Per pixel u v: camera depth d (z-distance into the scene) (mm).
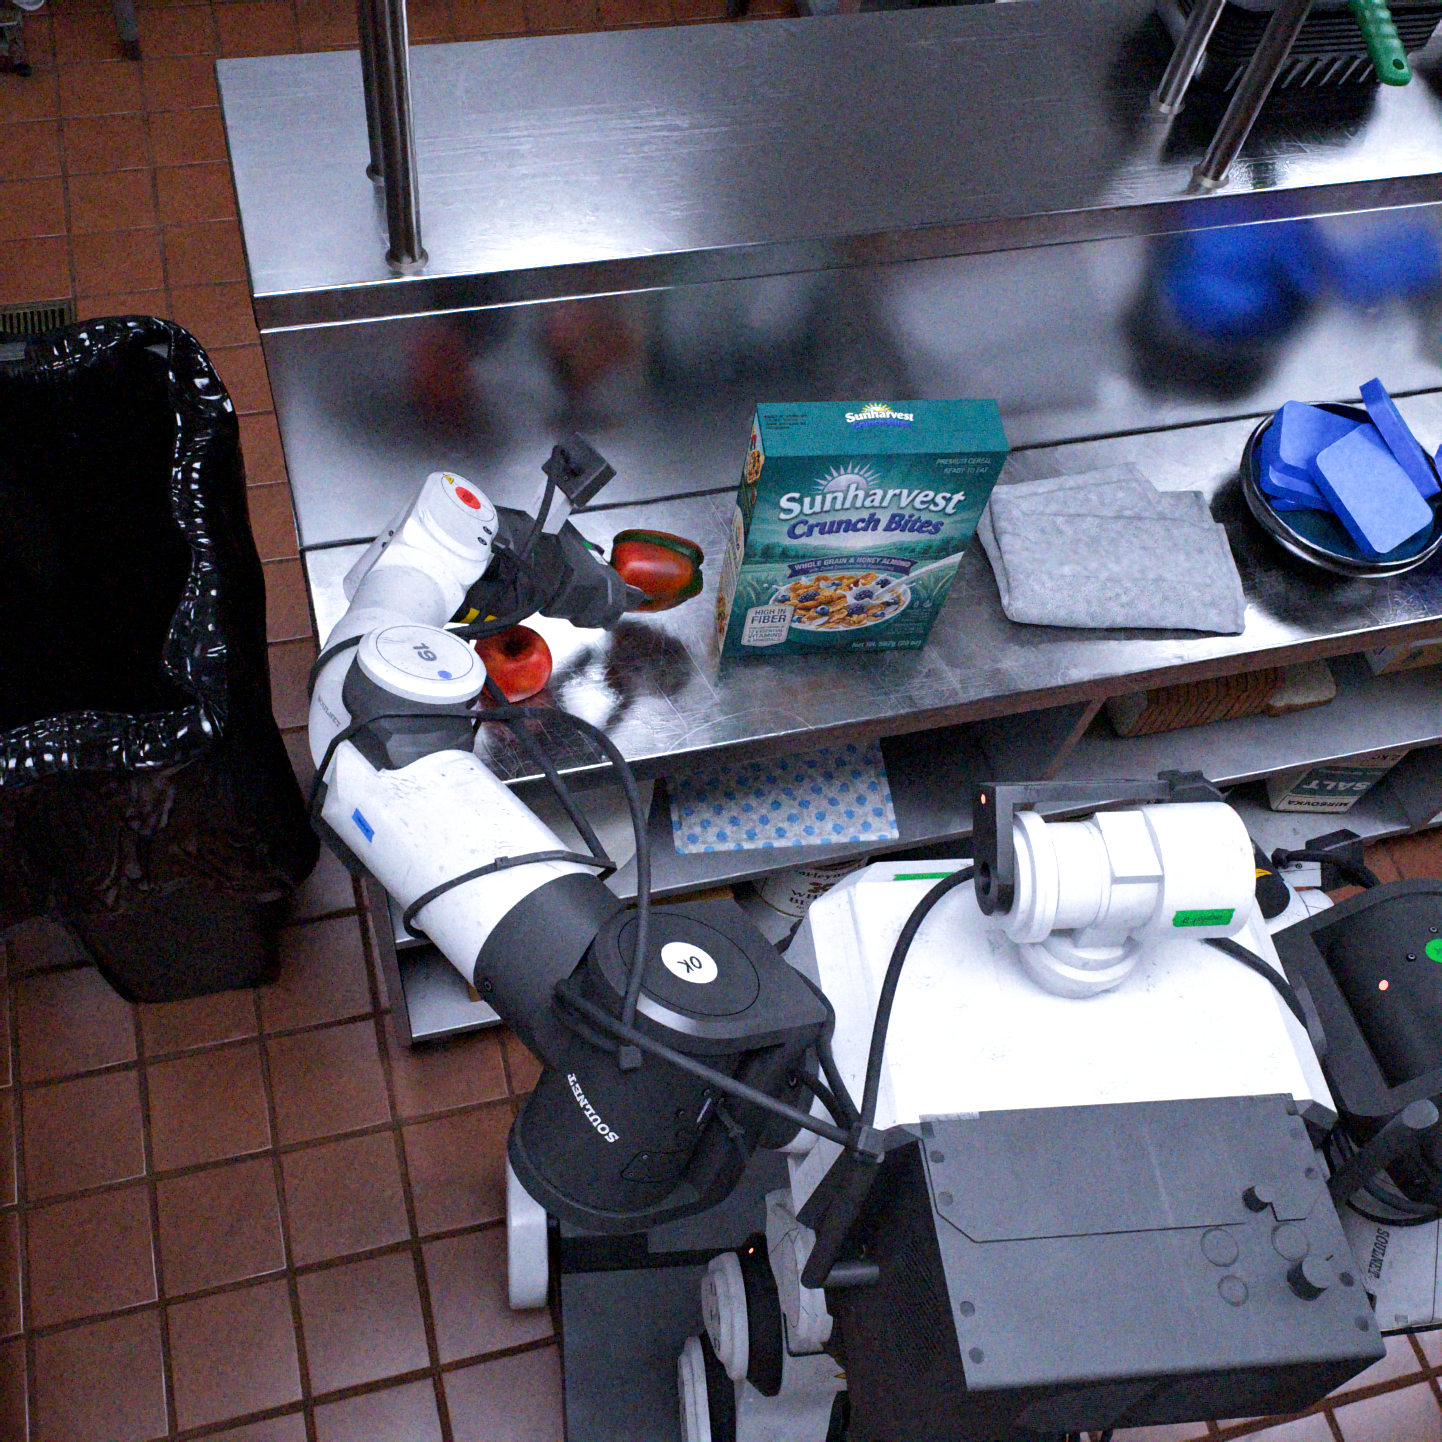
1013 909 718
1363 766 2166
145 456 1772
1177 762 1924
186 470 1604
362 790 864
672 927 785
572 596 1275
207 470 1612
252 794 1541
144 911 1846
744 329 1358
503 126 1309
